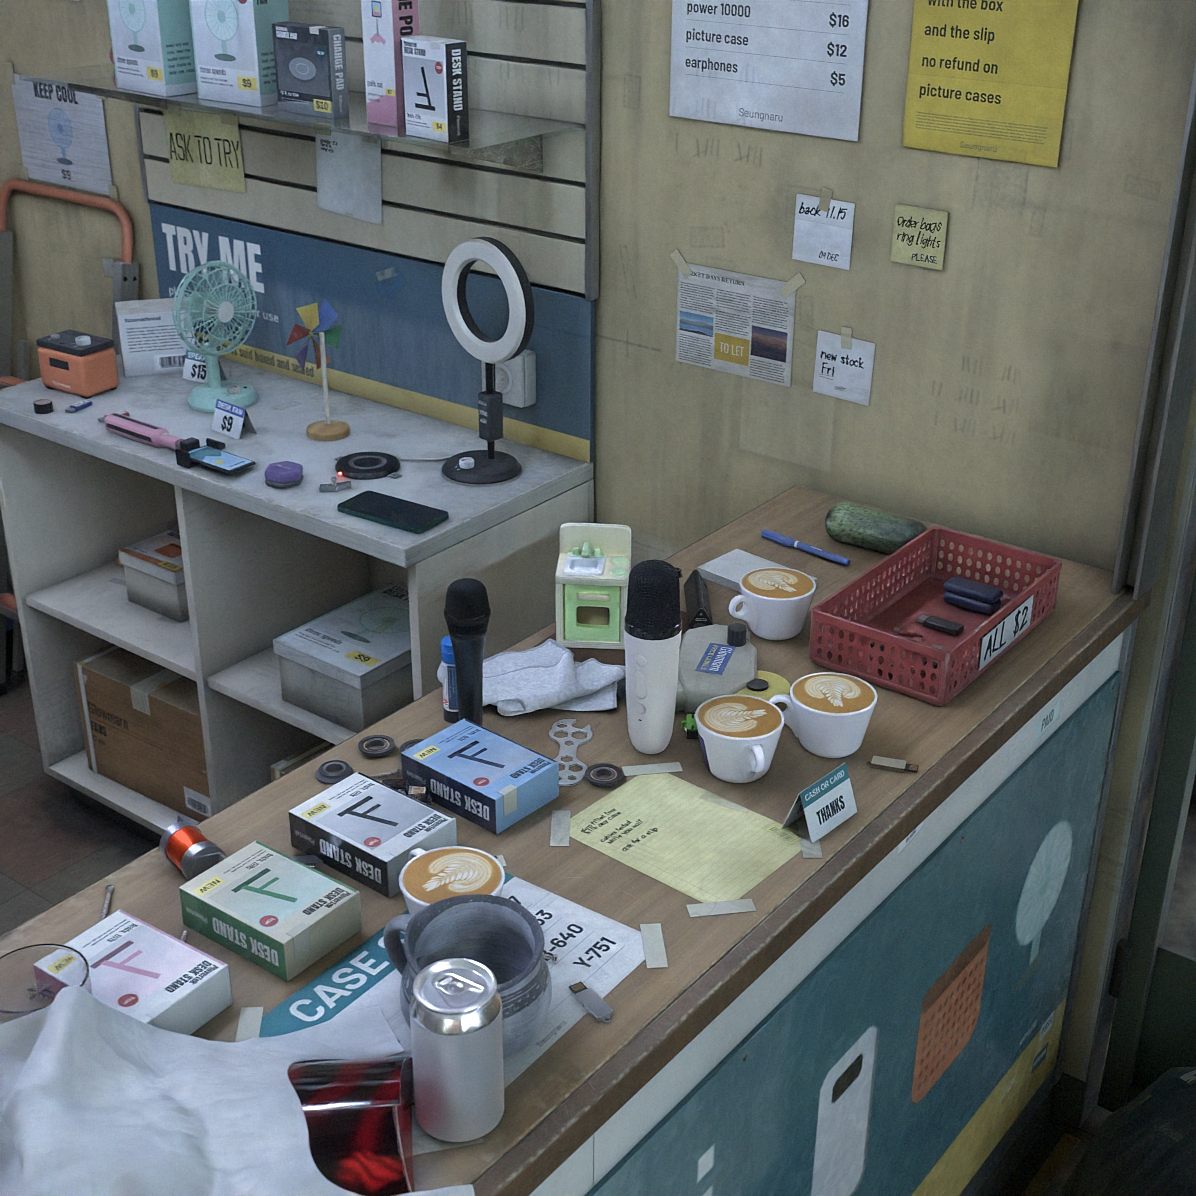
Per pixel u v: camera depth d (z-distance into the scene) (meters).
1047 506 2.156
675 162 2.325
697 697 1.756
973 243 2.091
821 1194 1.748
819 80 2.139
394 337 2.774
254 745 2.906
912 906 1.730
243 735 2.877
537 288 2.542
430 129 2.256
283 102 2.453
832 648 1.847
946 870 1.785
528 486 2.512
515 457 2.622
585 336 2.517
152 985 1.300
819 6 2.103
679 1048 1.337
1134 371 2.020
